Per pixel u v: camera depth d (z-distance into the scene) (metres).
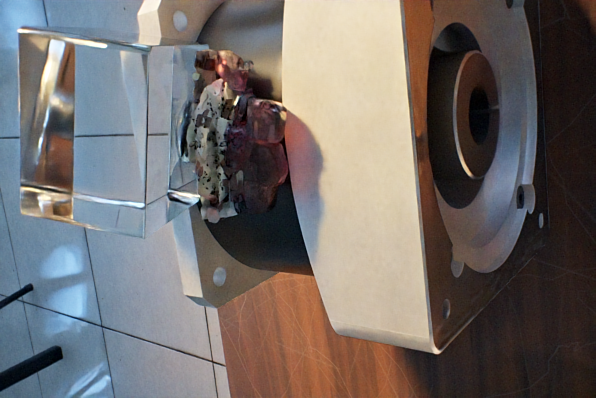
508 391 0.228
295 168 0.156
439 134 0.160
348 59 0.139
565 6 0.188
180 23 0.188
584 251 0.200
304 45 0.146
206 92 0.154
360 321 0.154
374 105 0.137
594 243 0.197
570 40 0.189
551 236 0.205
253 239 0.184
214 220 0.165
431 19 0.138
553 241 0.205
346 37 0.138
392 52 0.132
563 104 0.194
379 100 0.136
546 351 0.215
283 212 0.167
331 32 0.140
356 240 0.149
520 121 0.191
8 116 2.016
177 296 1.634
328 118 0.146
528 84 0.193
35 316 2.218
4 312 2.385
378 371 0.266
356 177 0.145
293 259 0.182
